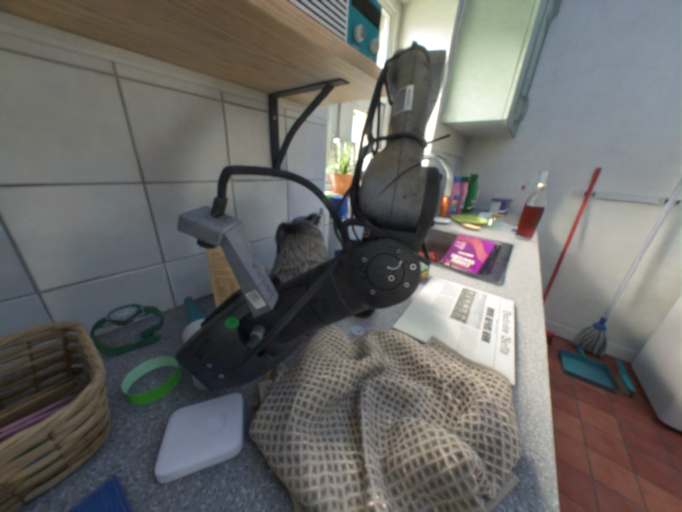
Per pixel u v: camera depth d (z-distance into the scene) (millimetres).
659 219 1325
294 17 243
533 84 1572
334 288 213
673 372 1197
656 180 1349
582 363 1564
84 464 228
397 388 299
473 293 580
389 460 232
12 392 270
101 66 312
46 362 291
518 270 756
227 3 210
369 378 334
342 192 960
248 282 205
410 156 208
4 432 234
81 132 315
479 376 343
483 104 1163
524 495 227
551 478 241
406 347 370
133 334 393
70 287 347
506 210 1730
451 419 280
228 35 266
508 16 1029
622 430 1164
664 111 1274
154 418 272
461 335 429
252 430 246
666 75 1243
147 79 350
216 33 263
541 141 1617
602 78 1381
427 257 208
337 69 343
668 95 1254
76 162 318
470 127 1394
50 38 276
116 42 301
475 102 1182
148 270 419
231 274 383
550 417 301
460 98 1218
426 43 1203
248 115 481
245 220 541
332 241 659
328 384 275
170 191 412
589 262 1616
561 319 1796
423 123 226
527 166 1698
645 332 1529
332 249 668
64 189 317
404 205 195
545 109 1565
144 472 226
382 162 207
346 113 1119
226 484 221
